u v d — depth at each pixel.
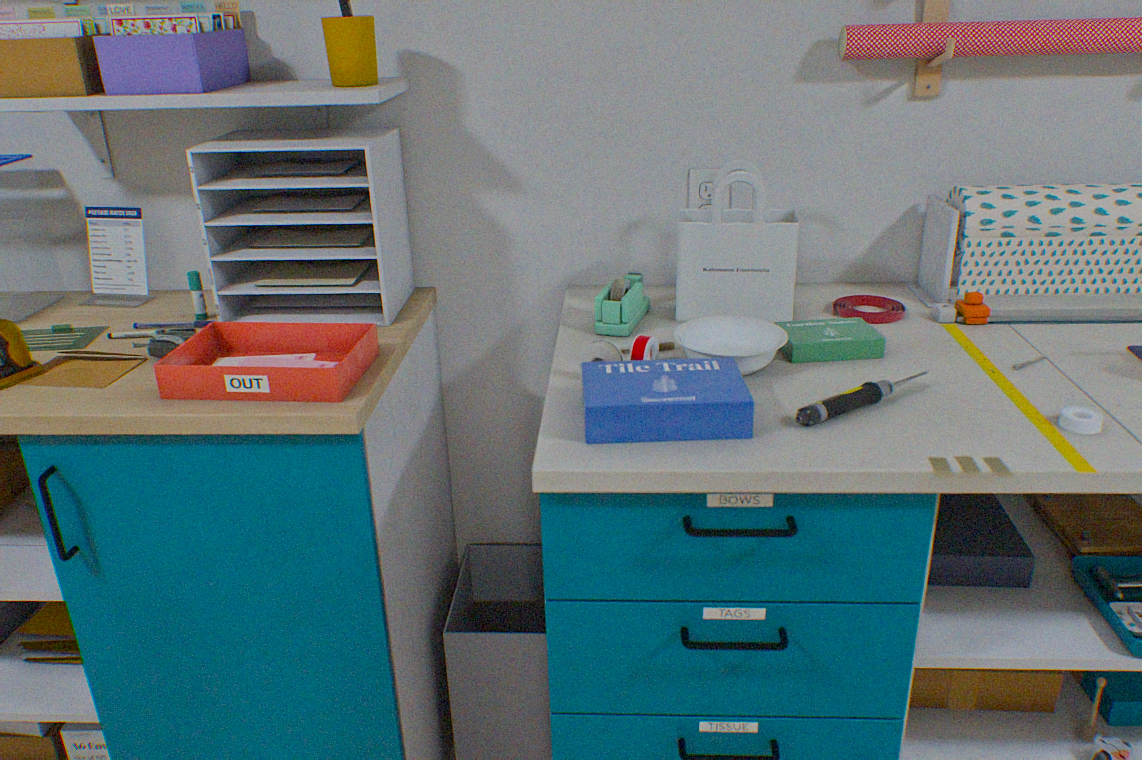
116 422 1.230
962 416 1.152
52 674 1.594
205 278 1.729
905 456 1.061
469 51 1.547
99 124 1.620
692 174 1.604
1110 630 1.229
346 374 1.259
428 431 1.661
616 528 1.099
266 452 1.255
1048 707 1.416
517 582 1.915
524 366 1.767
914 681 1.419
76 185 1.672
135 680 1.425
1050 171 1.575
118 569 1.344
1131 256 1.486
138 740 1.474
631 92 1.560
